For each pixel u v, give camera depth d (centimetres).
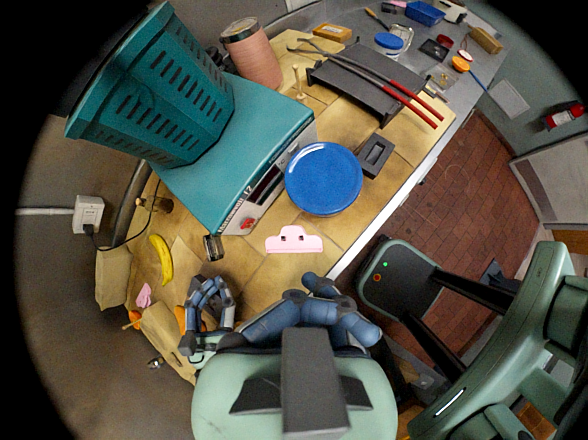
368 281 102.3
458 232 118.1
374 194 31.4
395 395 62.3
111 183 25.6
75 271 22.9
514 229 111.1
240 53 16.3
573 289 11.5
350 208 32.1
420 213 119.2
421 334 78.4
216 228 21.5
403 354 109.3
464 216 115.9
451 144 108.5
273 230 33.6
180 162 18.7
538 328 16.4
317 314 10.3
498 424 13.0
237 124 19.3
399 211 120.4
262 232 33.8
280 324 8.7
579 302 9.0
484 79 27.2
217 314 34.2
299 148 23.0
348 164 22.2
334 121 29.9
